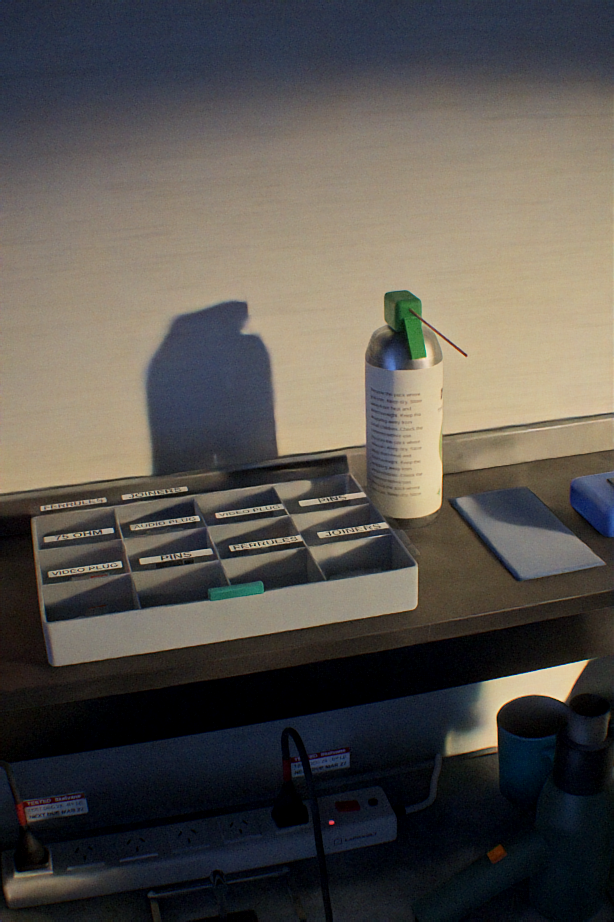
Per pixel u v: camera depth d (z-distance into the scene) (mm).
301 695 1133
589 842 984
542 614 892
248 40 948
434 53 993
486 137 1035
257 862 1115
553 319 1125
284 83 971
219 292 1028
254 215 1010
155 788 1219
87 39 914
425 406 964
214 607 837
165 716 1102
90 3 903
